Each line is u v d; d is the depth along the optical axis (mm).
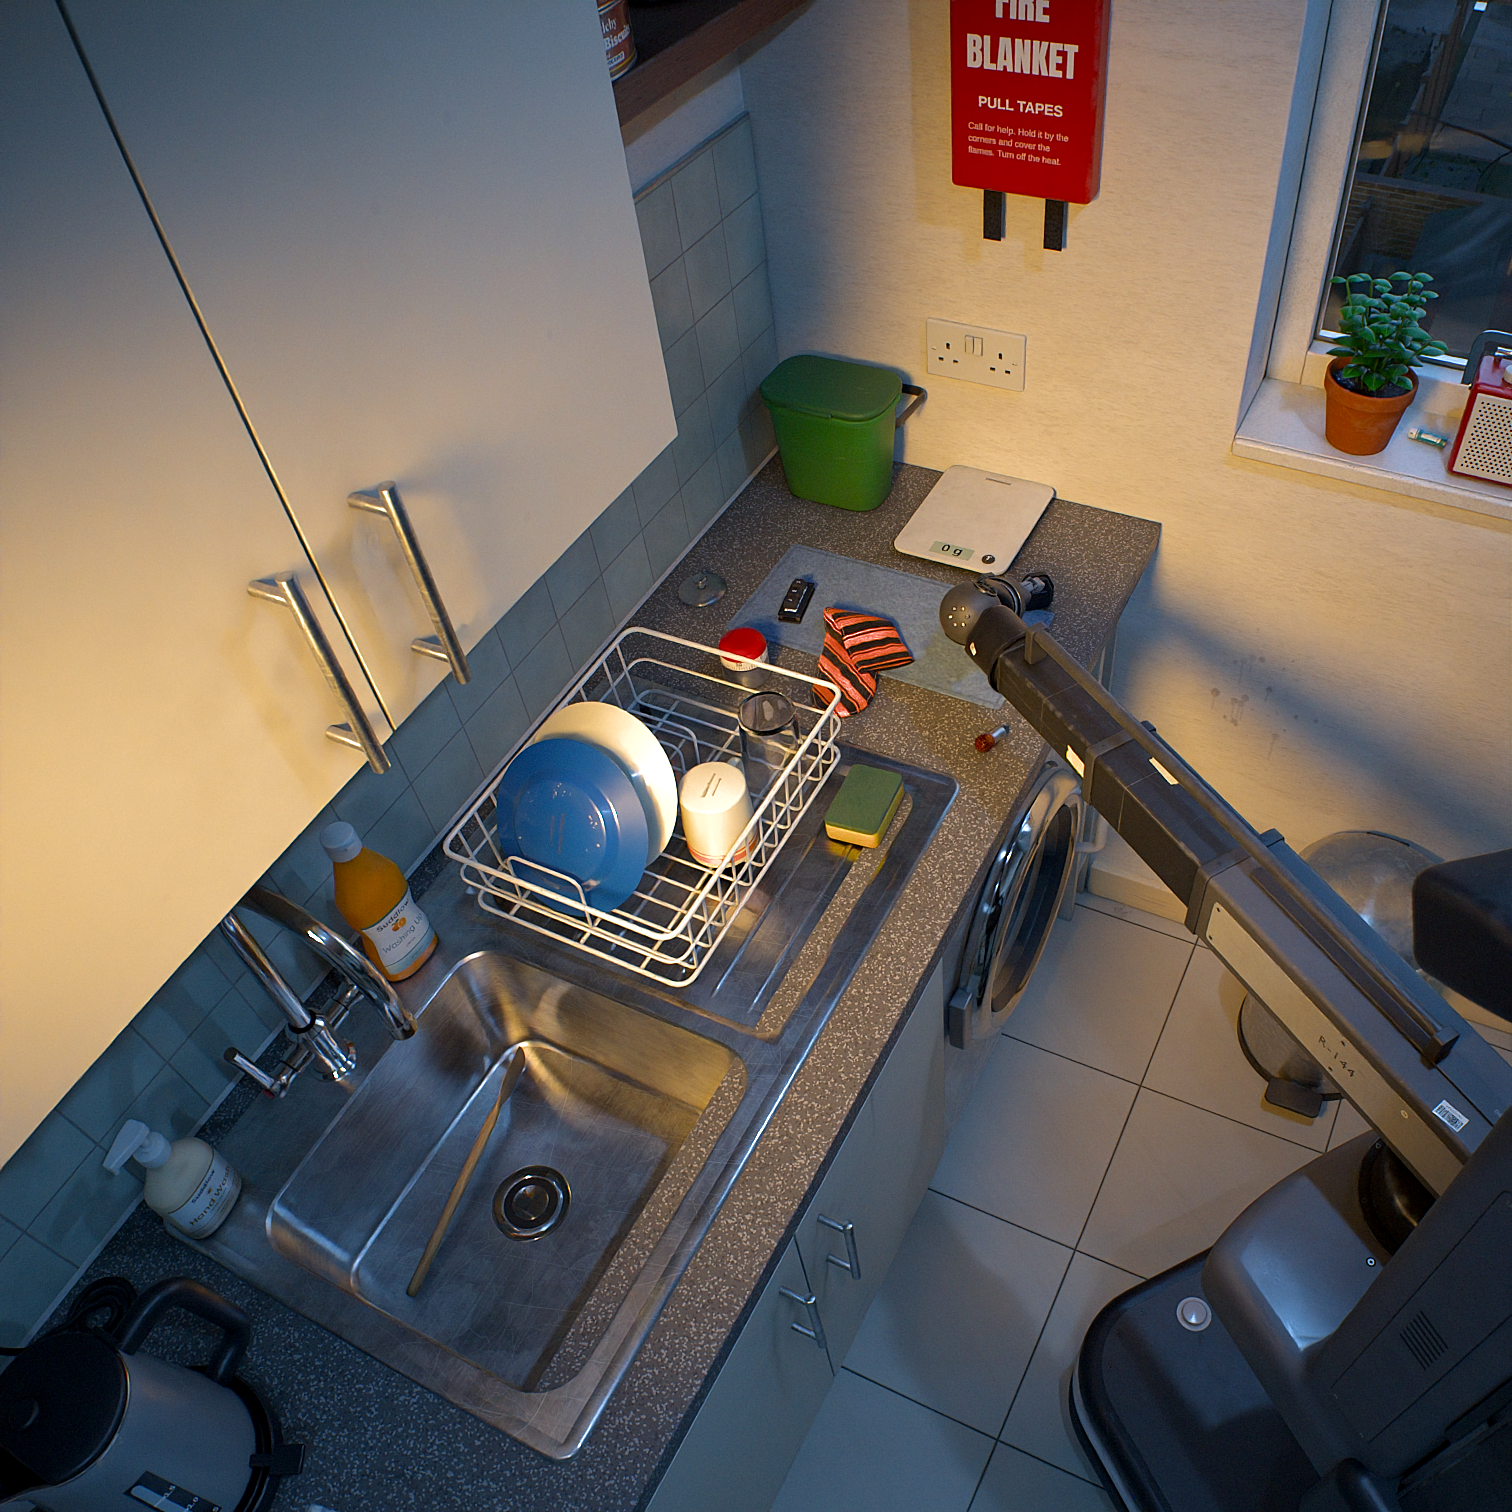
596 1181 1401
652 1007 1339
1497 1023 2244
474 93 767
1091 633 1663
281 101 645
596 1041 1447
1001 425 1804
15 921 661
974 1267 2054
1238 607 1853
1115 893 2473
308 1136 1265
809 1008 1326
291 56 640
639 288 994
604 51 861
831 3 1449
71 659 645
